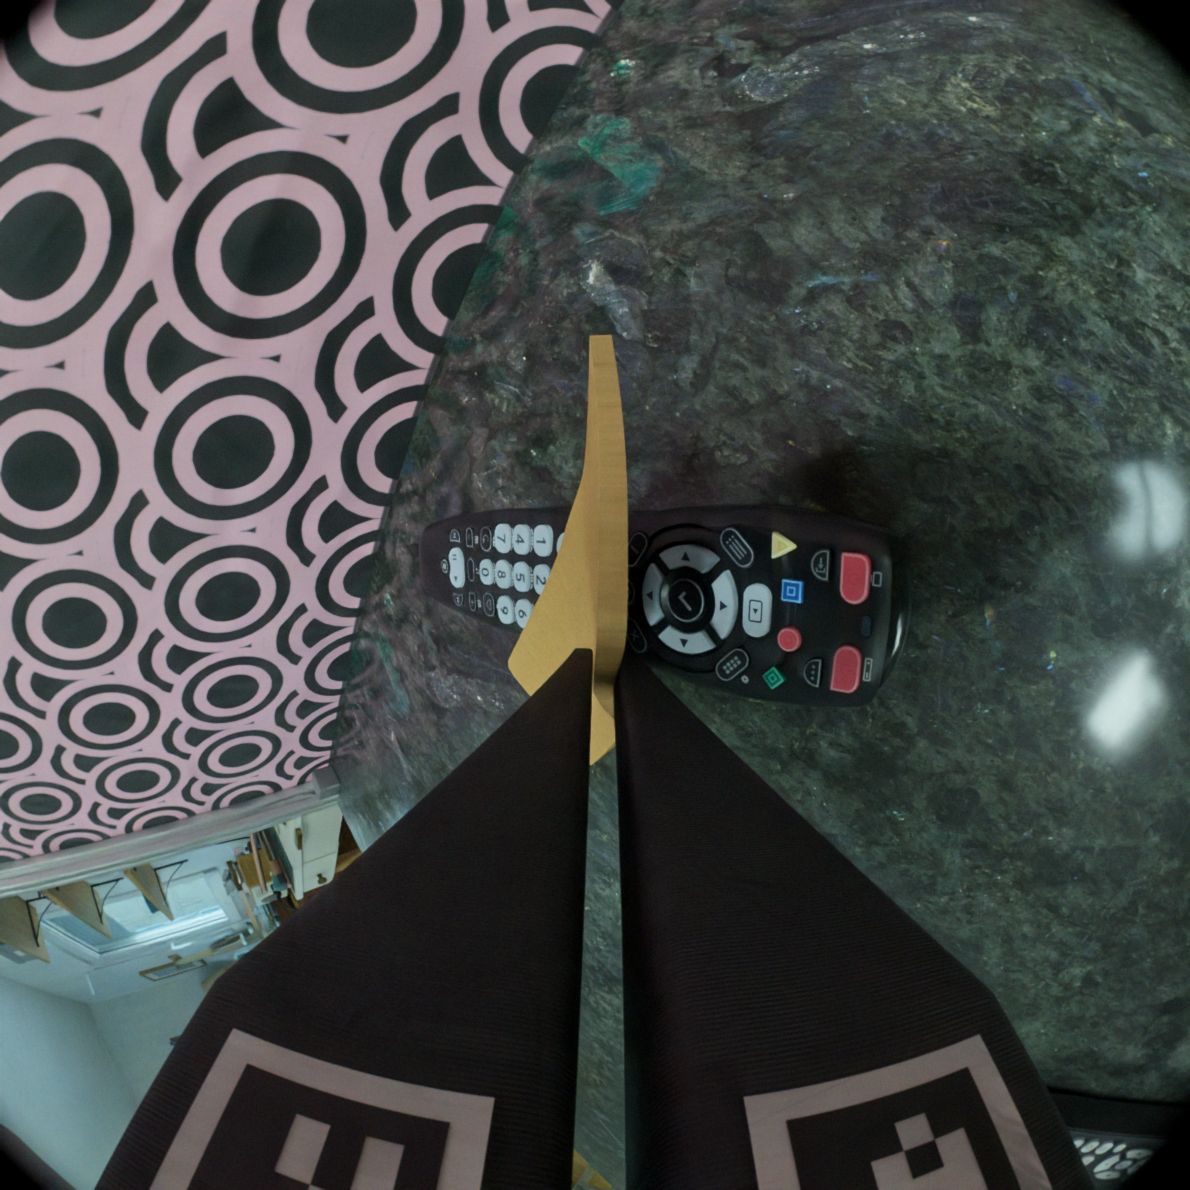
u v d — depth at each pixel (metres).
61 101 0.054
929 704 0.129
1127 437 0.078
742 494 0.164
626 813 0.056
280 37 0.094
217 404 0.207
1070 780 0.098
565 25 0.145
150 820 0.392
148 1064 1.857
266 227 0.160
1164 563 0.075
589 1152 0.336
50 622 0.203
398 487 0.324
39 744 0.239
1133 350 0.071
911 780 0.135
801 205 0.127
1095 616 0.092
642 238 0.171
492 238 0.229
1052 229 0.077
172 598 0.264
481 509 0.263
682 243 0.160
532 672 0.211
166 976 2.303
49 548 0.180
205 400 0.201
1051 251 0.079
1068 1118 0.059
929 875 0.130
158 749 0.340
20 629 0.187
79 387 0.147
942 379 0.113
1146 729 0.080
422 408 0.292
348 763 0.498
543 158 0.196
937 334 0.111
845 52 0.095
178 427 0.199
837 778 0.153
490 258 0.232
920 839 0.133
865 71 0.094
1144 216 0.053
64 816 0.297
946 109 0.083
